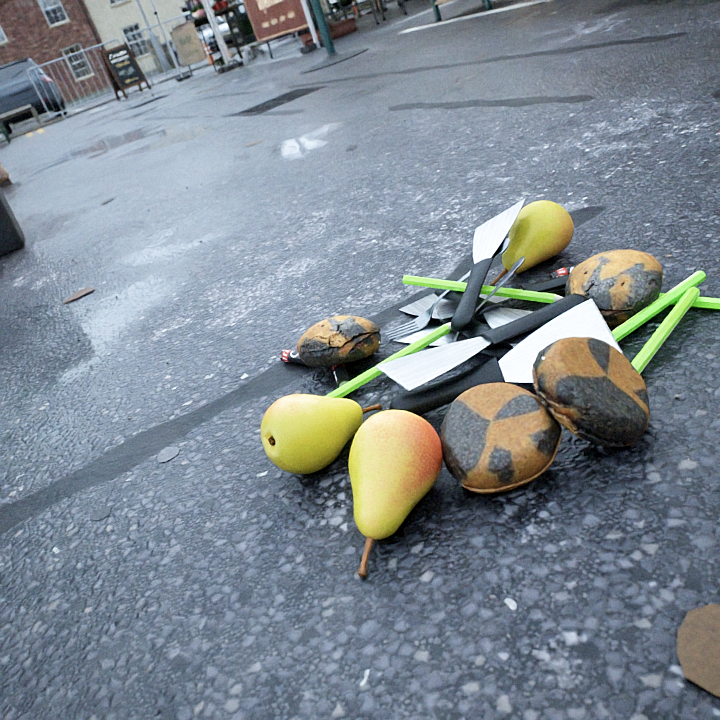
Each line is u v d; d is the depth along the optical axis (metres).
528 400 0.490
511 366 0.580
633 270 0.615
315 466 0.555
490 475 0.465
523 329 0.602
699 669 0.333
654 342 0.561
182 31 10.441
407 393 0.602
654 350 0.558
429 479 0.483
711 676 0.328
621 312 0.608
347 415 0.578
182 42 10.730
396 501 0.467
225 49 8.756
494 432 0.482
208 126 3.381
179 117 4.511
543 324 0.609
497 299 0.718
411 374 0.584
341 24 7.016
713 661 0.334
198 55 10.261
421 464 0.476
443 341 0.699
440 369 0.577
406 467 0.472
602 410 0.460
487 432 0.484
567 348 0.485
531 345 0.580
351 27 7.082
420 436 0.481
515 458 0.461
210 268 1.211
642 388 0.492
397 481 0.469
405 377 0.582
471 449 0.479
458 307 0.667
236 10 16.565
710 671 0.330
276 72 5.356
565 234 0.764
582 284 0.634
